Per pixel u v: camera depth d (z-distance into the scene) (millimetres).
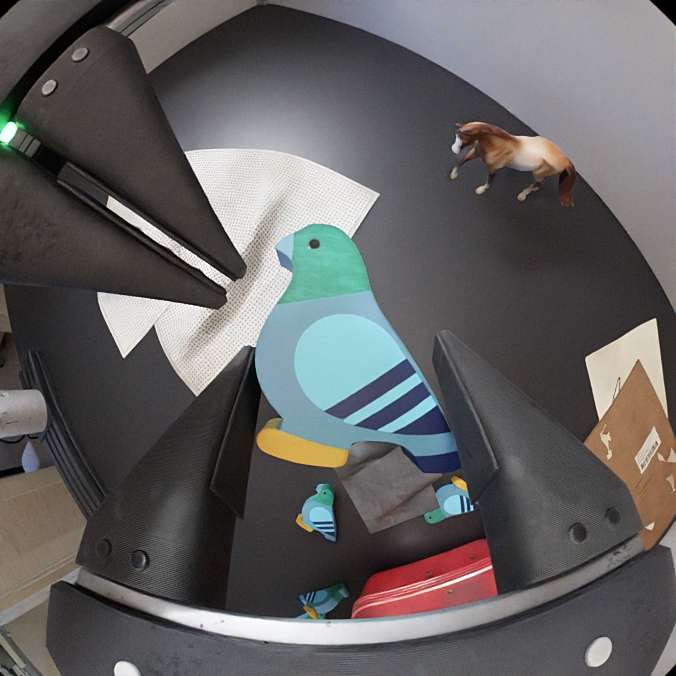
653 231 304
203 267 434
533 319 384
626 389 350
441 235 408
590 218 378
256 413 93
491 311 393
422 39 390
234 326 430
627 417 345
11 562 362
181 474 59
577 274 378
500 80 358
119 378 454
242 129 461
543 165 291
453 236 405
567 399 369
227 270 70
